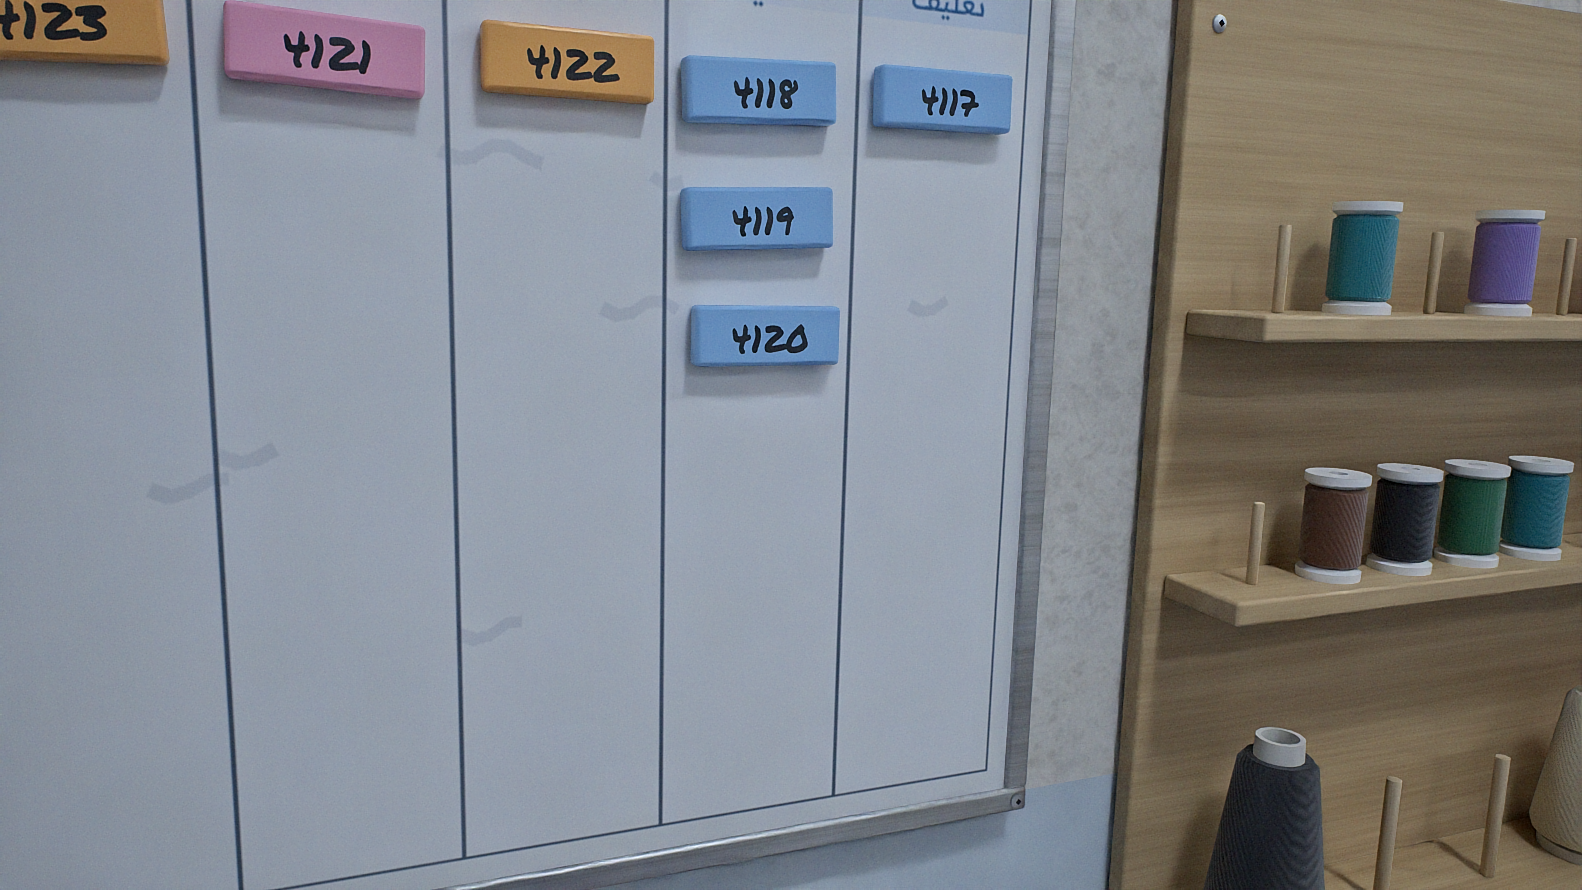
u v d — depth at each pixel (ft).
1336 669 2.005
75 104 1.170
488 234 1.345
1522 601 2.168
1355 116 1.815
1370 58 1.807
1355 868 2.063
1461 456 2.038
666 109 1.401
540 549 1.431
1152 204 1.749
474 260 1.344
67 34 1.132
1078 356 1.743
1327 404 1.894
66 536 1.230
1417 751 2.124
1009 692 1.747
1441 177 1.908
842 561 1.599
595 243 1.395
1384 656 2.047
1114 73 1.685
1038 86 1.594
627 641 1.496
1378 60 1.814
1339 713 2.026
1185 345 1.760
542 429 1.407
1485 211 1.847
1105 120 1.692
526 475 1.409
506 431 1.391
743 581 1.546
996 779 1.765
